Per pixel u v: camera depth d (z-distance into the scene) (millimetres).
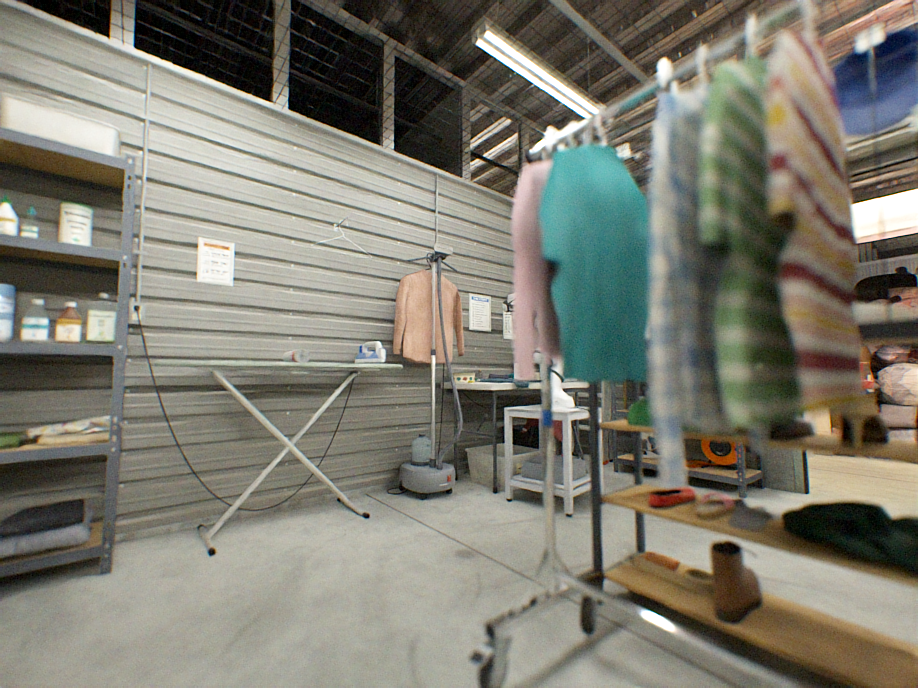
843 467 3543
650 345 722
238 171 2356
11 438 1530
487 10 2861
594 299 1021
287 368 2143
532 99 3763
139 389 2035
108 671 1100
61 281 1871
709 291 820
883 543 927
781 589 1516
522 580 1570
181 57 3383
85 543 1641
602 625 1290
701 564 1710
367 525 2144
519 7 2917
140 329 1935
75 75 1948
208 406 2197
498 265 3666
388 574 1617
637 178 3844
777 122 589
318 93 3740
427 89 3739
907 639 1240
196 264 2199
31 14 1867
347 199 2768
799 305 597
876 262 5874
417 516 2279
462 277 3380
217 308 2265
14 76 1821
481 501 2550
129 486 1991
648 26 3080
